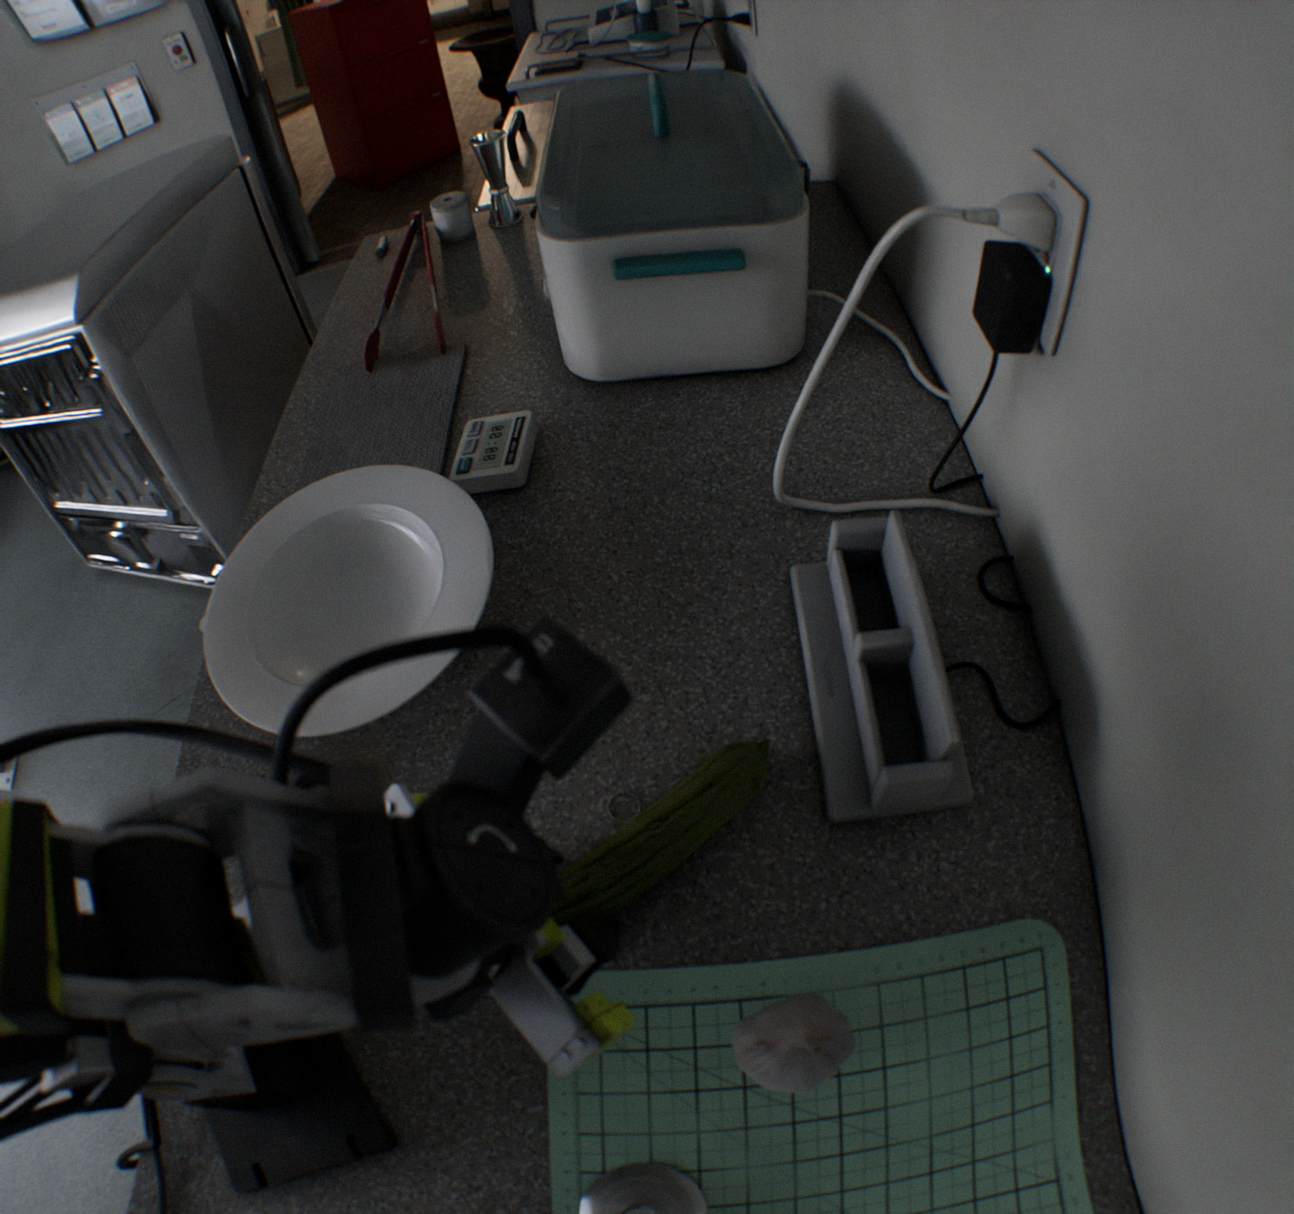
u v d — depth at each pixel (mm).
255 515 633
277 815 231
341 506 572
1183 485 287
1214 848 256
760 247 550
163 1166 317
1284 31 168
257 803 227
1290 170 173
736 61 1505
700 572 545
